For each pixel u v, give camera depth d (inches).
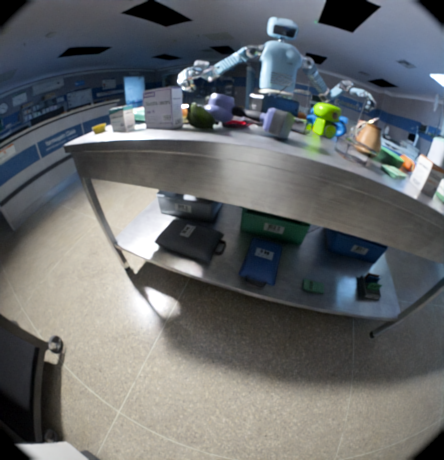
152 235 38.91
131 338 30.23
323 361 26.98
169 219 43.32
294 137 17.75
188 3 43.07
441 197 11.62
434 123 62.68
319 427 15.84
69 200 69.25
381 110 143.92
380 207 12.60
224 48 137.63
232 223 42.96
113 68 149.05
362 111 171.28
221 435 16.86
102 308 34.23
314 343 30.40
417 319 28.27
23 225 53.68
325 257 35.46
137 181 20.77
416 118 87.15
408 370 18.35
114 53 102.72
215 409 21.04
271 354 29.48
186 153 15.43
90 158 20.82
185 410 20.48
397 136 128.55
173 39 100.95
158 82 236.72
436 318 25.59
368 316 24.15
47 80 78.46
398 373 19.10
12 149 38.33
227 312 36.77
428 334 23.09
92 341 27.68
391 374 19.76
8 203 43.80
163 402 21.17
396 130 128.67
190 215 42.60
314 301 27.74
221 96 15.72
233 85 215.82
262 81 34.54
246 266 31.11
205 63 25.55
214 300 38.91
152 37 87.56
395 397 14.60
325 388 22.31
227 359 28.89
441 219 8.91
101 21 38.42
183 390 23.57
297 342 31.02
